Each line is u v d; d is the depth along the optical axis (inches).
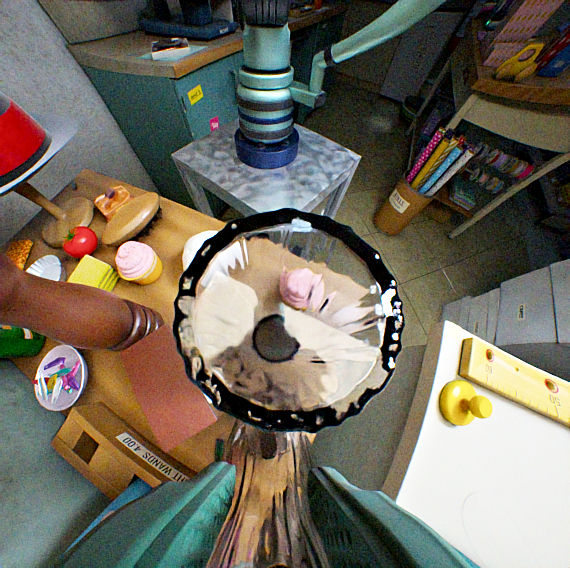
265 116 13.59
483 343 7.02
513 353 24.75
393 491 5.73
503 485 5.50
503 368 6.60
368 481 7.65
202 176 17.46
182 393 6.44
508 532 5.09
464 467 5.71
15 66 20.57
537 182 73.05
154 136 32.75
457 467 5.72
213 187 17.88
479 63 27.07
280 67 11.01
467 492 5.40
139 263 9.23
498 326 27.56
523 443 6.01
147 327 8.39
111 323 6.14
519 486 5.52
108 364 8.90
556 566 4.98
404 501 5.34
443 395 6.62
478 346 6.97
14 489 4.79
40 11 20.95
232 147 18.89
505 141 87.37
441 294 47.08
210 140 19.37
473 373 6.55
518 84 23.15
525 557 4.96
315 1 39.76
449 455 5.91
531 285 24.61
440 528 5.03
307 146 19.36
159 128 30.37
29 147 7.02
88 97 26.44
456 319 38.93
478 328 31.99
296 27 34.40
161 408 6.20
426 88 81.35
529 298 24.06
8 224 24.54
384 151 69.50
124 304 7.11
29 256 11.06
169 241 11.75
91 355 8.98
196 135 30.19
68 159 28.41
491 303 31.13
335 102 84.66
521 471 5.68
